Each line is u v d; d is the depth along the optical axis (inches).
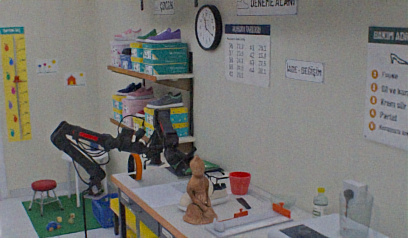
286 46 89.51
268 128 97.19
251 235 79.04
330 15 78.62
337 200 81.71
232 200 94.66
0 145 182.74
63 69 189.15
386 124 70.56
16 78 178.95
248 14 98.71
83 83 193.46
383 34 69.23
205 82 117.92
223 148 113.59
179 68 121.90
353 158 77.50
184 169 98.17
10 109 182.36
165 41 120.47
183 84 123.07
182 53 121.53
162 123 102.10
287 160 92.81
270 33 93.11
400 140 68.57
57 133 90.63
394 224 71.20
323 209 79.68
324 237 68.23
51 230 157.21
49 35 184.46
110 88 182.81
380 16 69.58
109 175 195.32
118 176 109.84
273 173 97.23
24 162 188.45
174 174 109.54
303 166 88.79
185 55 121.99
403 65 66.73
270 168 97.96
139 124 130.22
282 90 91.97
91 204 180.94
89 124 197.69
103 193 97.63
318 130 84.23
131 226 137.36
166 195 97.56
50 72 186.88
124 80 168.29
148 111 123.45
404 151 68.39
